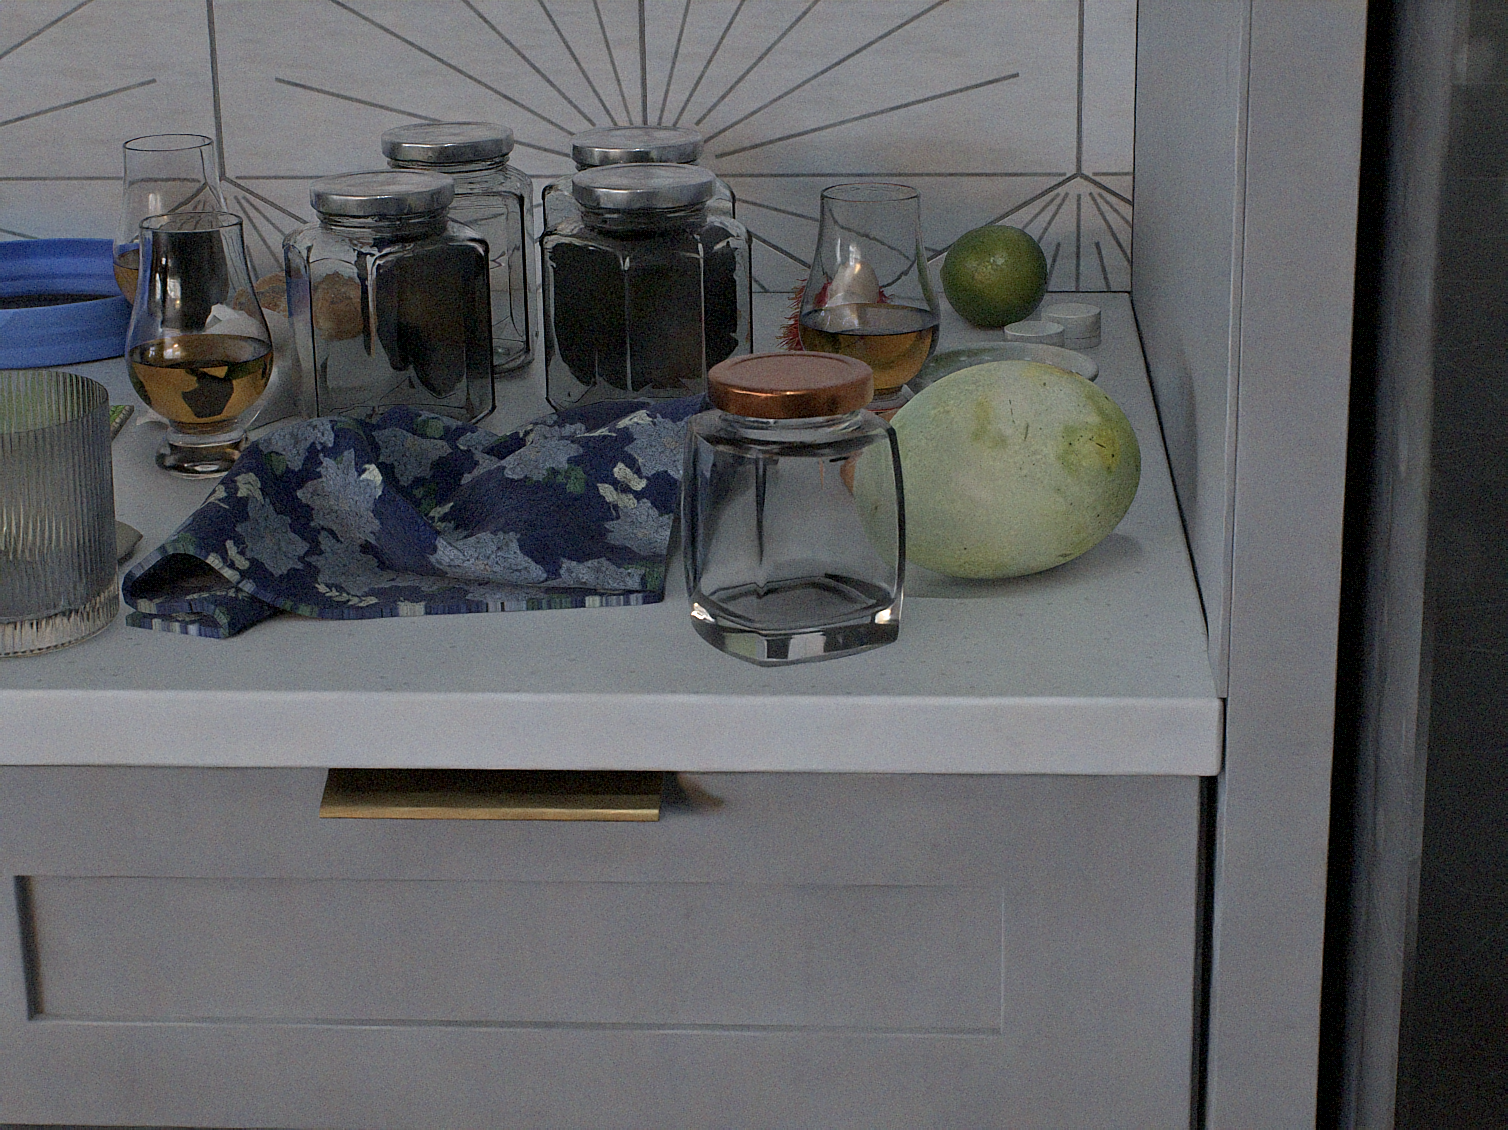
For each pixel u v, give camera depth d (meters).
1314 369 1.022
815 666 1.102
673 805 1.110
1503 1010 0.975
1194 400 1.220
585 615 1.161
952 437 1.151
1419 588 0.936
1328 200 1.003
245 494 1.168
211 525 1.150
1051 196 1.657
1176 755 1.069
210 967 1.151
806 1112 1.146
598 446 1.218
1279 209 1.005
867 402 1.095
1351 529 1.096
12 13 1.662
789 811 1.107
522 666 1.107
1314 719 1.062
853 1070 1.139
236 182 1.686
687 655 1.115
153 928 1.147
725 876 1.117
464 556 1.165
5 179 1.693
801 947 1.132
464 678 1.096
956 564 1.165
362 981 1.148
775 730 1.076
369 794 1.097
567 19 1.643
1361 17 0.984
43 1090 1.165
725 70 1.647
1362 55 0.988
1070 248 1.665
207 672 1.107
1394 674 0.989
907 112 1.647
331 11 1.651
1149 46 1.524
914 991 1.134
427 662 1.113
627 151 1.441
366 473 1.181
